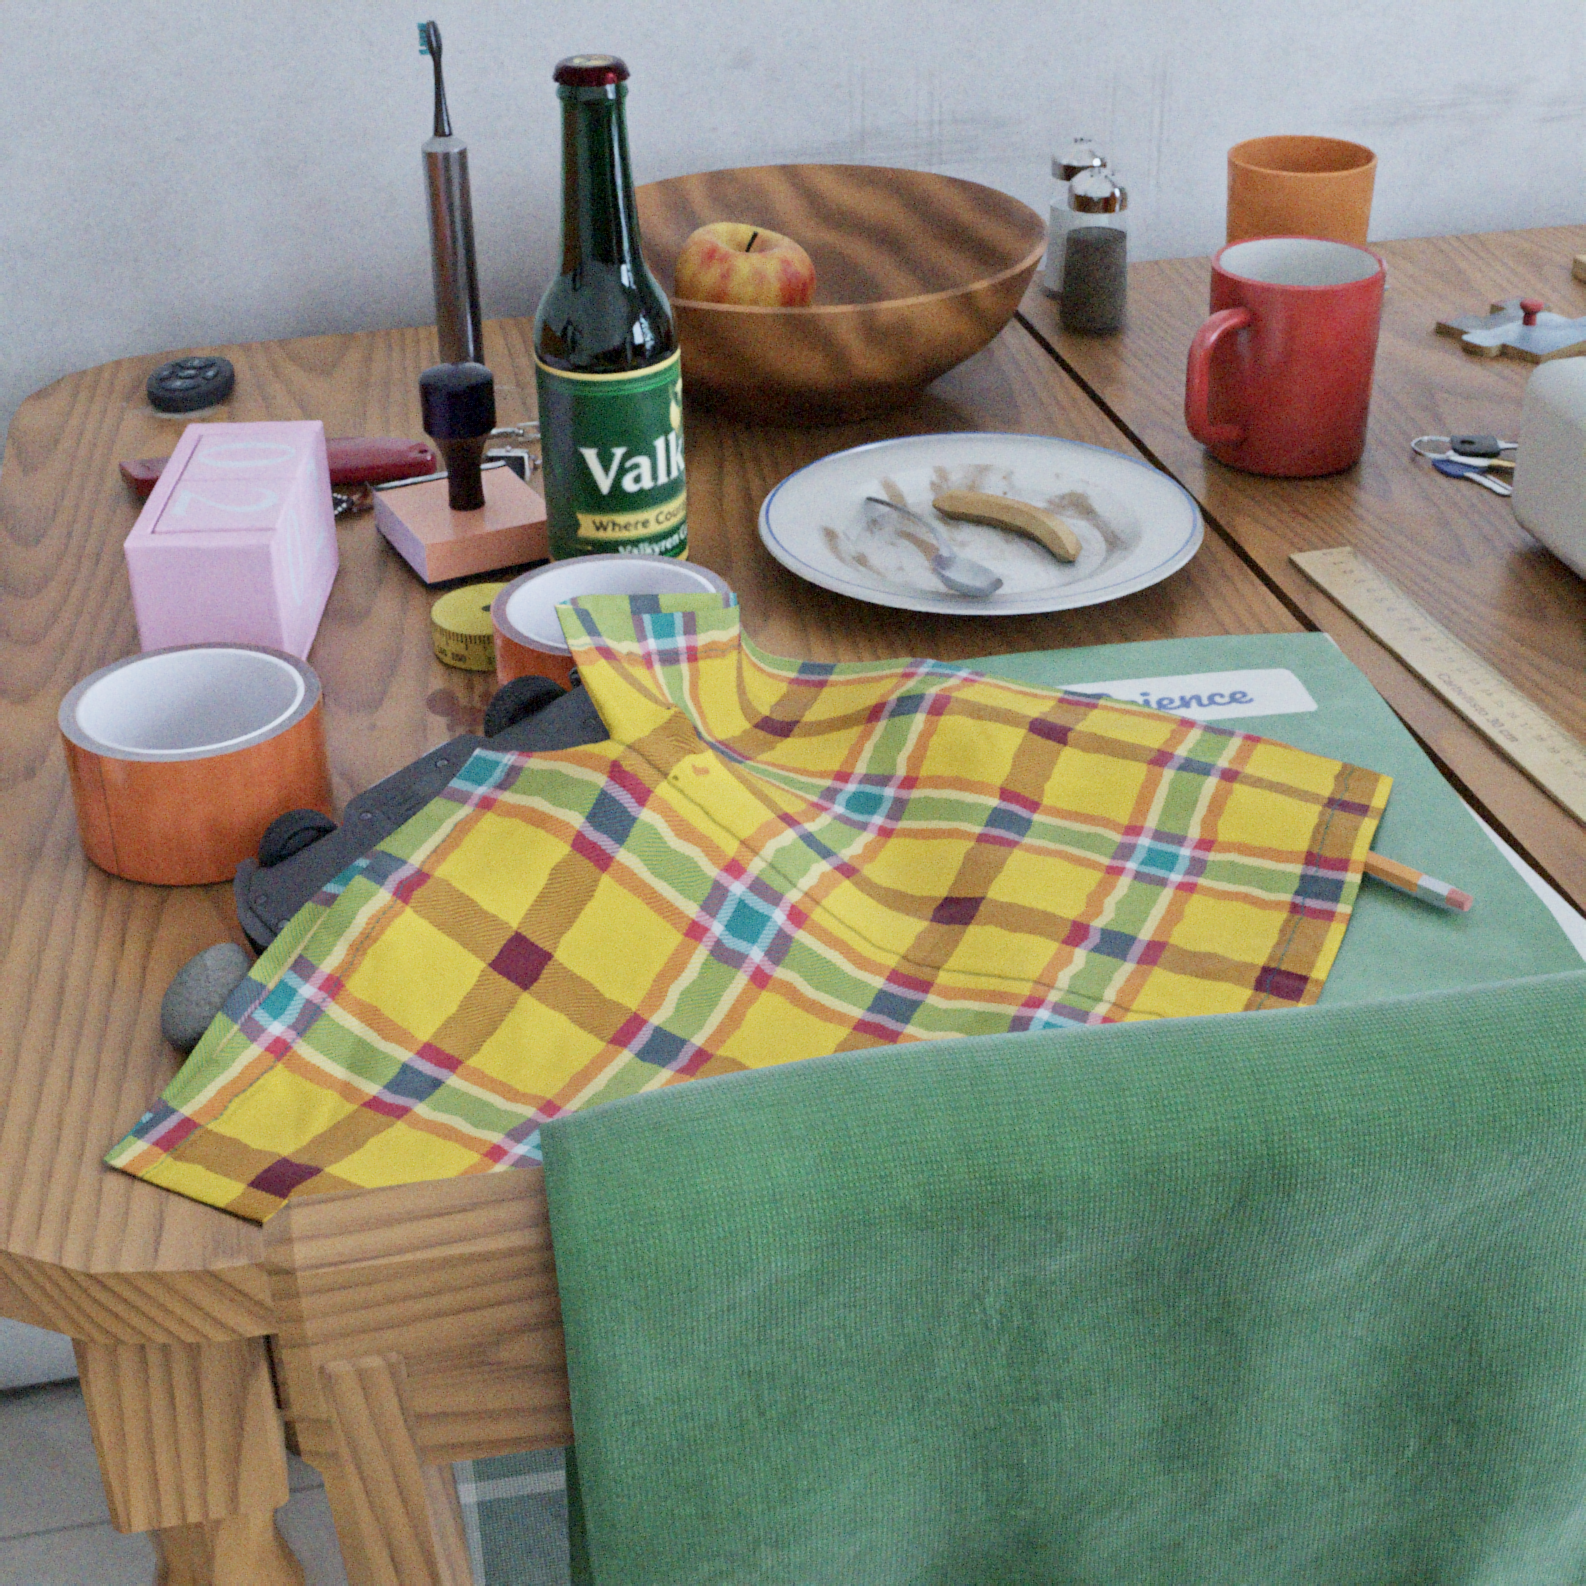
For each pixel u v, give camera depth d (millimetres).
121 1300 699
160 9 1322
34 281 1376
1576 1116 495
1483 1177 499
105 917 858
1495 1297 520
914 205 1348
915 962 812
